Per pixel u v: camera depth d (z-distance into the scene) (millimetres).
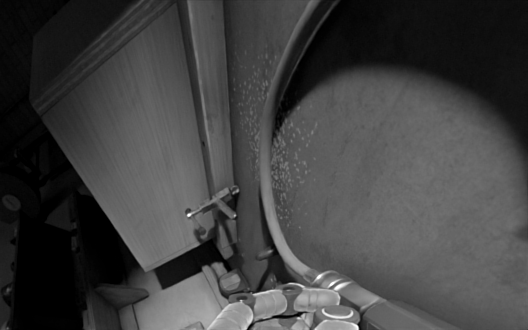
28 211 1468
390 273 180
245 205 405
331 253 238
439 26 103
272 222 293
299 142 215
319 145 194
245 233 467
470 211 119
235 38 241
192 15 236
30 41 1950
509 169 101
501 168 103
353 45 139
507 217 107
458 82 104
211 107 307
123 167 386
